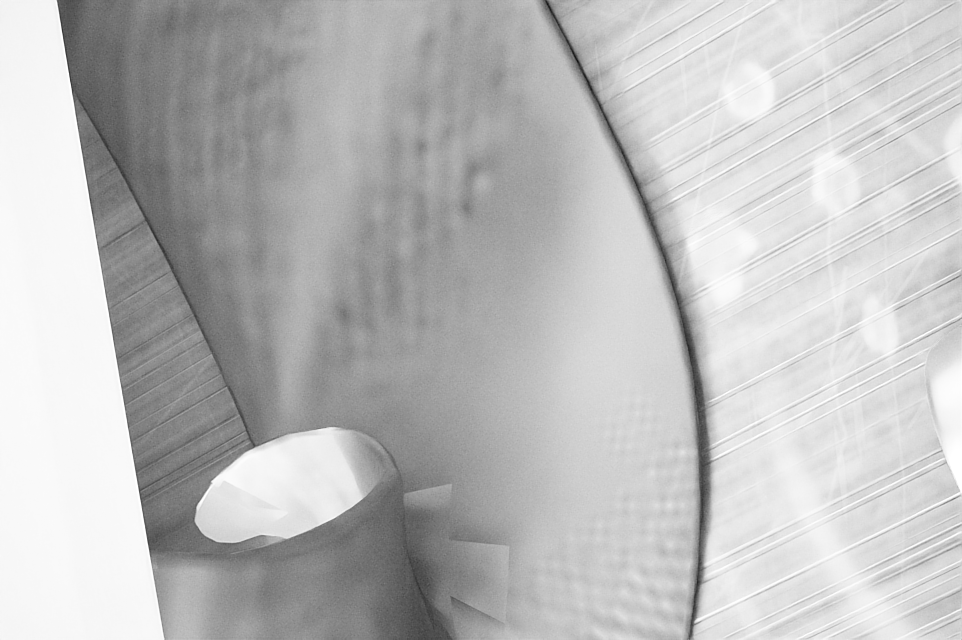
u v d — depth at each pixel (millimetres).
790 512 198
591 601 198
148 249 227
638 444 200
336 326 215
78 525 53
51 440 52
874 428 194
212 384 224
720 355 201
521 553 198
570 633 198
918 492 193
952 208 192
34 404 52
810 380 197
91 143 231
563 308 204
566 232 205
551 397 202
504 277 207
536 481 200
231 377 220
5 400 51
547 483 200
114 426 56
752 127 200
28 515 51
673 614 199
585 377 202
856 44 196
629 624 199
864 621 194
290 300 217
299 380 217
